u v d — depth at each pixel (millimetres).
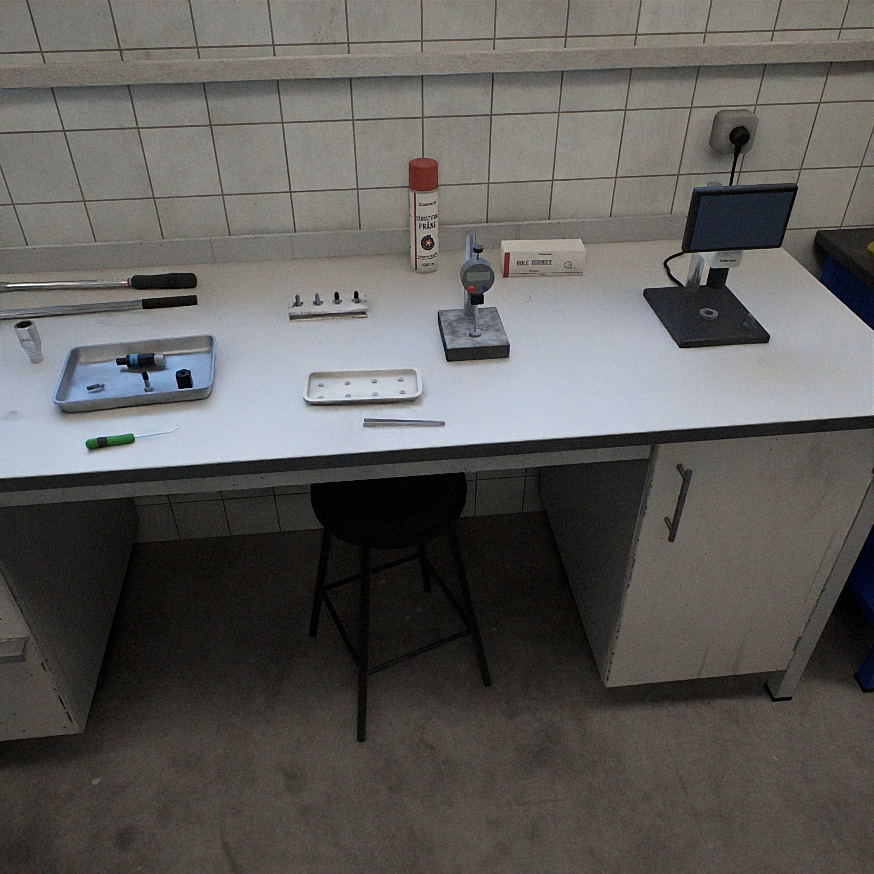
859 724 1866
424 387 1404
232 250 1796
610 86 1691
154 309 1638
